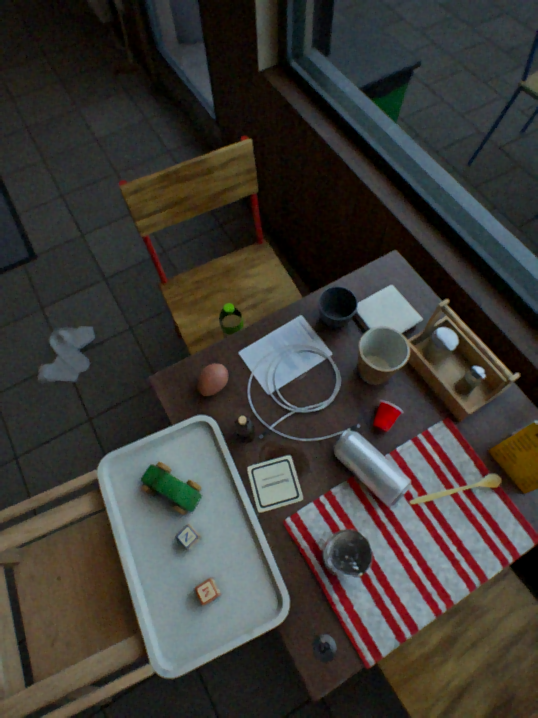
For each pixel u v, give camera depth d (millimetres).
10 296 2018
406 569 833
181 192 1236
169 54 2355
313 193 1521
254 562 835
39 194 2278
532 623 1034
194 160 1185
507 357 1049
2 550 865
